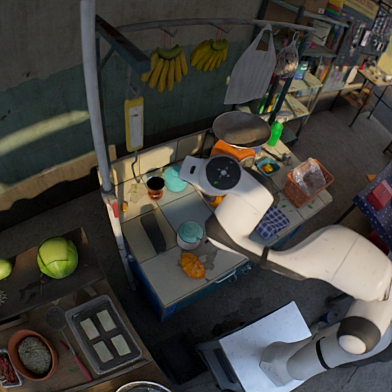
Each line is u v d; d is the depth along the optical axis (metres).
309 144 2.908
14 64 0.938
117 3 1.023
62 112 1.372
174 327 1.576
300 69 1.940
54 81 1.181
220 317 1.660
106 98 1.497
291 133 2.704
